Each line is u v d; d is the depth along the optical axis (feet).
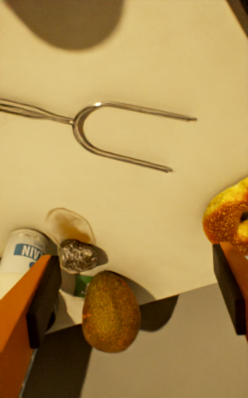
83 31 1.419
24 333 0.343
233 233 1.840
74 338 2.792
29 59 1.494
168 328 2.470
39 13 1.393
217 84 1.505
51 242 2.093
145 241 2.043
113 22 1.394
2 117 1.653
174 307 2.524
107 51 1.456
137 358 2.470
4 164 1.800
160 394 2.285
